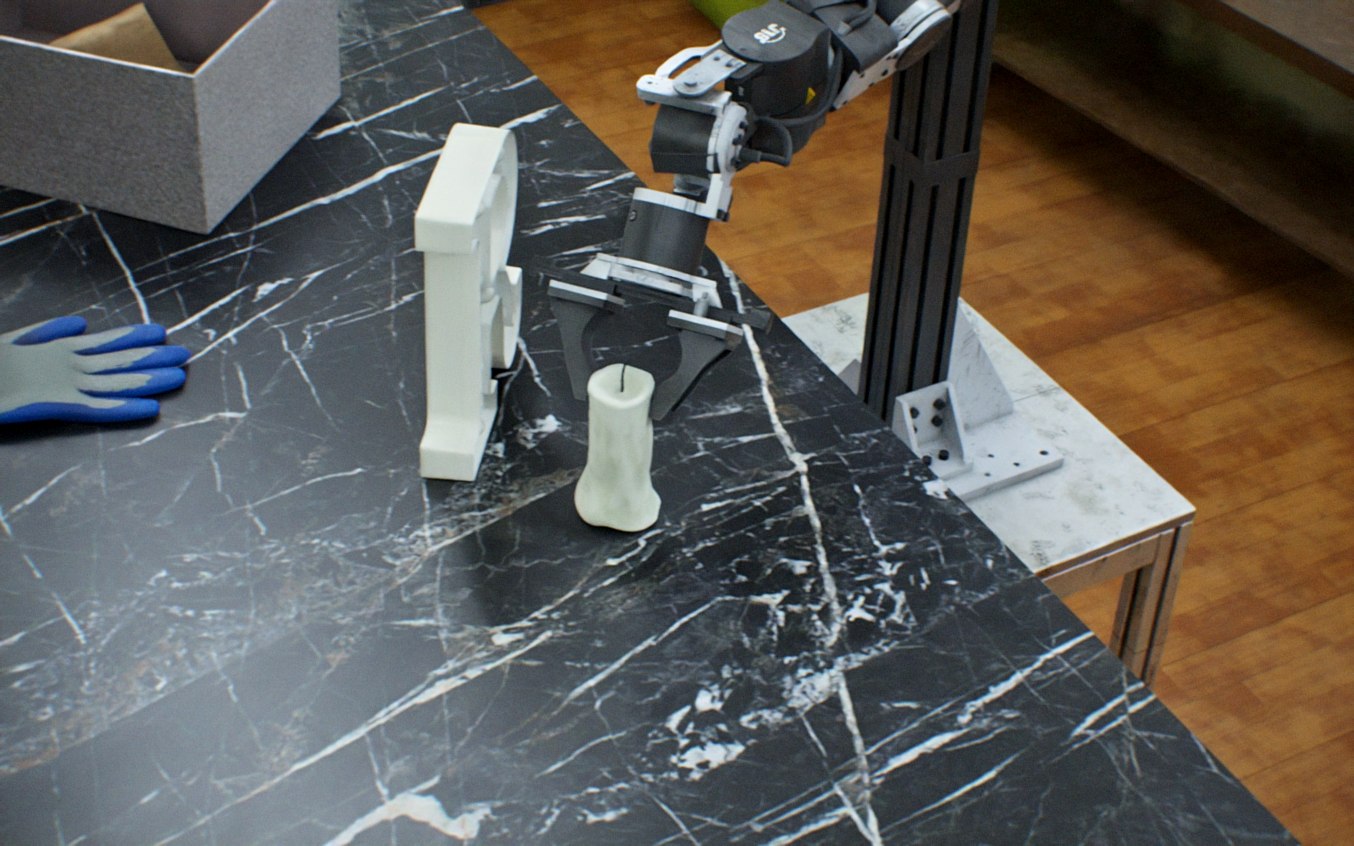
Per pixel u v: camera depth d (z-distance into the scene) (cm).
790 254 339.9
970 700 154.0
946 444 224.5
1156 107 347.1
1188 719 266.2
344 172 203.0
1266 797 256.6
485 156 163.6
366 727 149.5
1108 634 277.4
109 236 193.4
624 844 142.5
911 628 159.4
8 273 188.5
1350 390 319.6
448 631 157.1
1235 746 262.9
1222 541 292.2
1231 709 267.8
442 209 157.8
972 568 164.7
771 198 351.9
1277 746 263.1
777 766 148.4
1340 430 312.0
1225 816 146.3
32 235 193.1
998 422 229.6
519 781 146.3
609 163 206.1
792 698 153.5
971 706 153.6
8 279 187.8
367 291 188.6
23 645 153.7
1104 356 323.2
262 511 166.1
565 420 176.2
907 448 175.4
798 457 174.0
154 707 149.8
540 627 157.9
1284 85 354.1
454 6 228.5
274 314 185.5
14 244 191.9
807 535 166.8
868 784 147.5
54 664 152.4
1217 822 145.9
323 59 207.7
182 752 146.7
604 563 163.4
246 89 194.5
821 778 147.8
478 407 169.0
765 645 157.5
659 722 151.1
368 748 148.0
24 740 146.7
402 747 148.2
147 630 155.6
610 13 397.1
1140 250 345.5
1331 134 343.0
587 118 368.4
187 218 193.7
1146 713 153.6
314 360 180.8
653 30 392.9
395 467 170.8
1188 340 327.3
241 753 147.0
